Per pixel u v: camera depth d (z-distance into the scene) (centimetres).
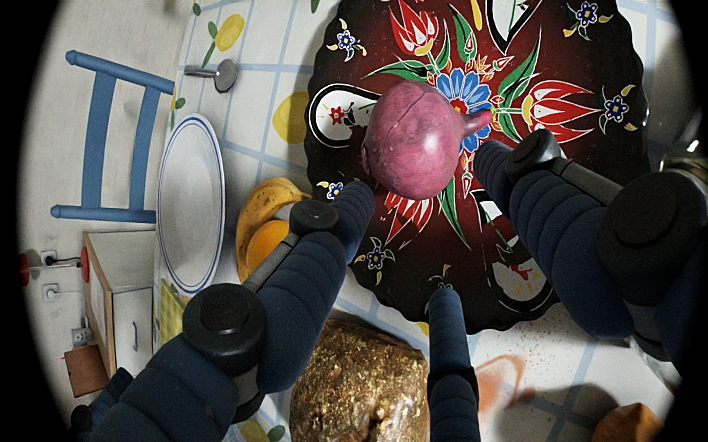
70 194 101.6
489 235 20.7
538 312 17.0
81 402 113.6
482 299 19.8
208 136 37.7
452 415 7.1
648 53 15.3
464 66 21.7
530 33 19.0
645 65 15.5
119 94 114.8
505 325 18.1
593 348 17.6
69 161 98.5
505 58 20.1
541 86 18.8
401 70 24.4
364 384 20.2
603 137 15.9
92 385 81.9
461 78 21.9
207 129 37.6
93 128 52.9
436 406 7.7
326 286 6.1
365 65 25.8
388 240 24.3
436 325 10.5
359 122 26.2
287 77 32.8
